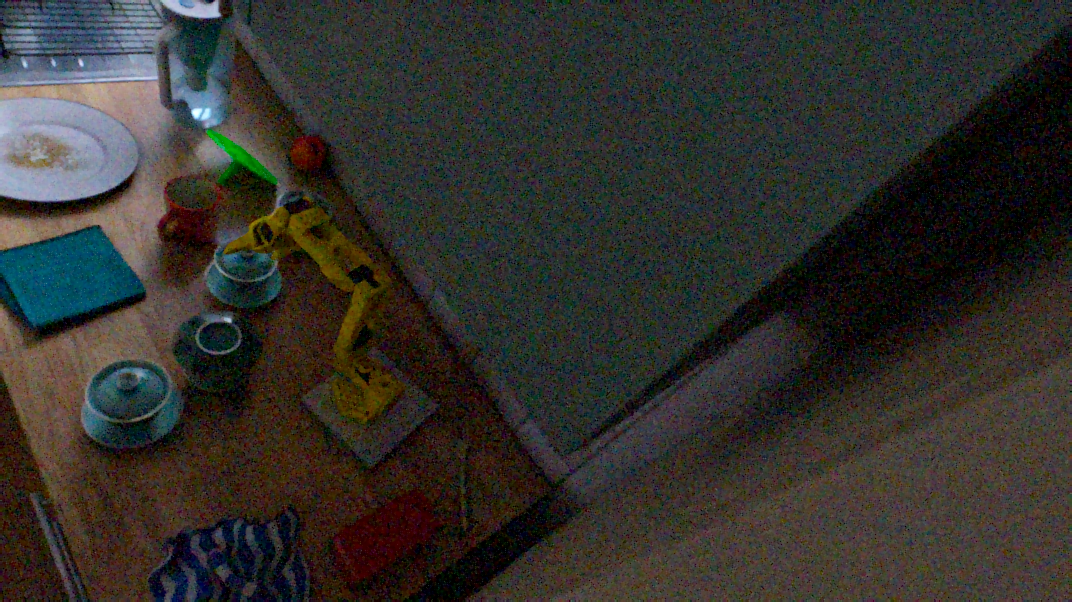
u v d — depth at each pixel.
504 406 1.022
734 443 0.368
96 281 0.881
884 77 0.190
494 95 0.324
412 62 0.368
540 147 0.311
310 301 1.023
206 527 0.746
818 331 0.578
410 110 0.386
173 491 0.766
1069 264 0.191
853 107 0.199
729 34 0.221
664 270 0.277
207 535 0.738
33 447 0.733
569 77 0.282
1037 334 0.149
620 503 0.544
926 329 0.264
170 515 0.749
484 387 1.050
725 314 0.260
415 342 1.061
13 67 1.070
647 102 0.256
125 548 0.710
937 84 0.180
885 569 0.172
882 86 0.191
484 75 0.325
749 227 0.239
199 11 0.983
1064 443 0.131
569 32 0.274
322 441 0.885
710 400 0.700
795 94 0.211
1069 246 0.215
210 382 0.833
